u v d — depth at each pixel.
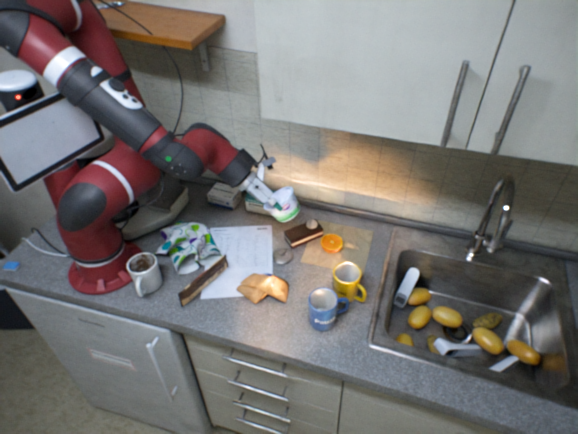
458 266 1.397
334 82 0.886
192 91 1.413
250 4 1.180
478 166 1.276
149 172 1.173
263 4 0.830
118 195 1.104
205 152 1.005
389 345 1.156
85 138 1.108
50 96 0.998
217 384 1.492
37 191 2.065
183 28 1.139
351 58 0.844
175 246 1.412
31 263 1.376
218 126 1.473
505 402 1.056
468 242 1.433
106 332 1.378
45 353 2.149
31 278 1.332
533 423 1.024
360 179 1.435
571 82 0.762
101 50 1.035
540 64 0.757
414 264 1.448
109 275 1.291
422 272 1.459
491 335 1.320
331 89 0.898
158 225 1.467
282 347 1.154
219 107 1.421
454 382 1.088
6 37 0.850
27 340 2.203
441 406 1.056
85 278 1.295
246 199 1.515
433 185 1.364
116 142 1.167
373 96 0.880
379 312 1.232
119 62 1.066
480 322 1.376
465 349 1.288
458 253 1.398
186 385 1.475
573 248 1.366
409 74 0.830
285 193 1.201
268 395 1.319
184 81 1.397
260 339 1.171
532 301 1.382
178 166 0.958
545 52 0.744
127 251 1.334
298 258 1.384
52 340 1.549
